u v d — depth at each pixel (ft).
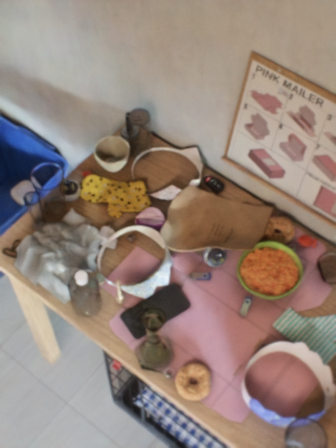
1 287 8.608
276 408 5.256
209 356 5.480
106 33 6.167
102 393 7.882
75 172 6.475
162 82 6.133
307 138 5.202
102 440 7.593
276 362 5.455
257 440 5.134
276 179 5.630
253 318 5.661
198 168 6.473
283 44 4.859
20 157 9.028
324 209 5.487
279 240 5.982
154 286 5.666
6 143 9.007
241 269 5.735
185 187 6.150
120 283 5.831
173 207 6.213
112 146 6.496
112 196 6.263
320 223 6.067
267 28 4.852
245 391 5.165
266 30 4.872
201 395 5.232
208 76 5.653
